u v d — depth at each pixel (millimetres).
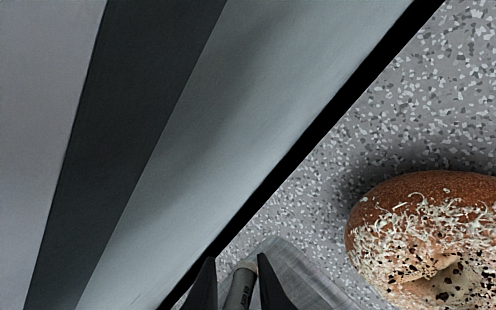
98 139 66
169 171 110
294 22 97
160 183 112
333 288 295
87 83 53
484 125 202
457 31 194
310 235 292
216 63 80
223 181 185
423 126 219
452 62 200
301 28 104
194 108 89
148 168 95
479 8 186
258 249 323
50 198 70
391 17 202
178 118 86
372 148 240
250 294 127
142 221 128
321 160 263
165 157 99
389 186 218
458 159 215
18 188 60
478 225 185
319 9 104
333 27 129
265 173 294
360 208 227
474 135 207
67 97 52
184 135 97
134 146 80
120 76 58
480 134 205
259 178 289
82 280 126
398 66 215
